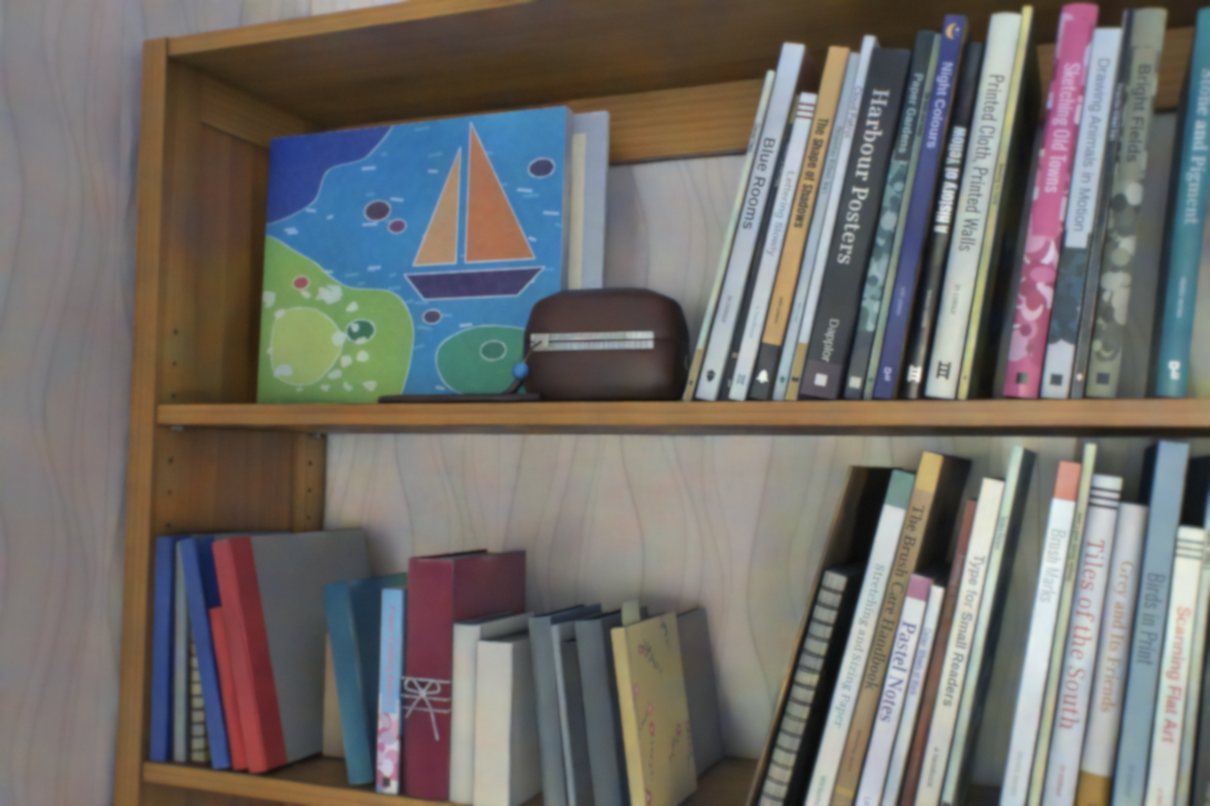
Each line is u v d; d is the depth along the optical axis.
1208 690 0.785
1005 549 0.878
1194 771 0.789
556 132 1.145
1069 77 0.838
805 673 0.896
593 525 1.265
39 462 1.067
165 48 1.152
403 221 1.203
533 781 1.017
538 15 1.031
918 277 0.882
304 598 1.180
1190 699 0.794
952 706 0.847
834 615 0.889
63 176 1.094
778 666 1.180
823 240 0.901
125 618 1.134
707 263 1.232
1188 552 0.791
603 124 1.148
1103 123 0.832
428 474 1.348
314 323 1.235
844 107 0.905
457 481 1.333
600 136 1.148
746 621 1.195
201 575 1.114
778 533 1.187
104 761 1.137
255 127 1.275
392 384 1.191
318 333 1.232
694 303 1.235
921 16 1.020
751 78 1.186
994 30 0.859
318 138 1.254
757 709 1.186
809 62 0.942
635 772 0.932
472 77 1.198
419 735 1.010
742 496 1.204
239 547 1.111
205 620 1.105
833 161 0.906
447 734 1.004
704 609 1.175
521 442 1.304
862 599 0.876
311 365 1.232
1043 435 1.022
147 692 1.126
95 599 1.127
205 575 1.120
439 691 1.007
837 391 0.887
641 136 1.232
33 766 1.062
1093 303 0.834
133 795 1.118
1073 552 0.822
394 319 1.197
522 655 0.997
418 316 1.187
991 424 0.841
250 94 1.268
